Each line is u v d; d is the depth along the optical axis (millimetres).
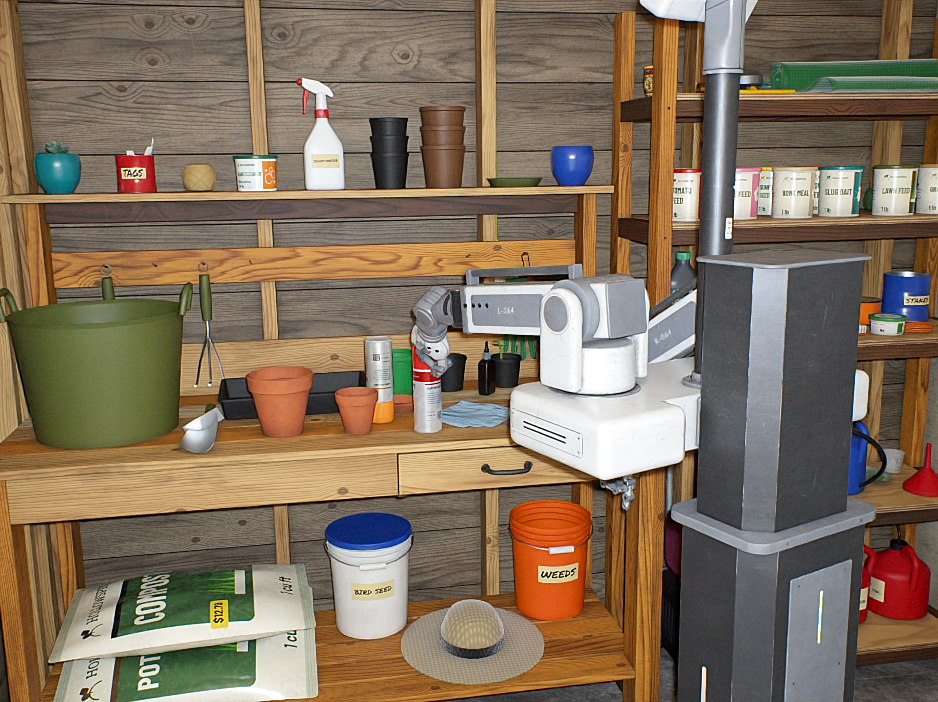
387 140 2376
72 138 2447
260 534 2741
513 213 2565
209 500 2035
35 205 2295
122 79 2441
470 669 2321
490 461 2131
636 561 2263
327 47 2517
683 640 1466
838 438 1401
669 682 2683
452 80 2593
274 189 2373
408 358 2449
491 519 2769
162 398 2121
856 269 1359
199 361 2477
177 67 2459
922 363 2856
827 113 2338
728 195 1458
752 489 1352
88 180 2473
